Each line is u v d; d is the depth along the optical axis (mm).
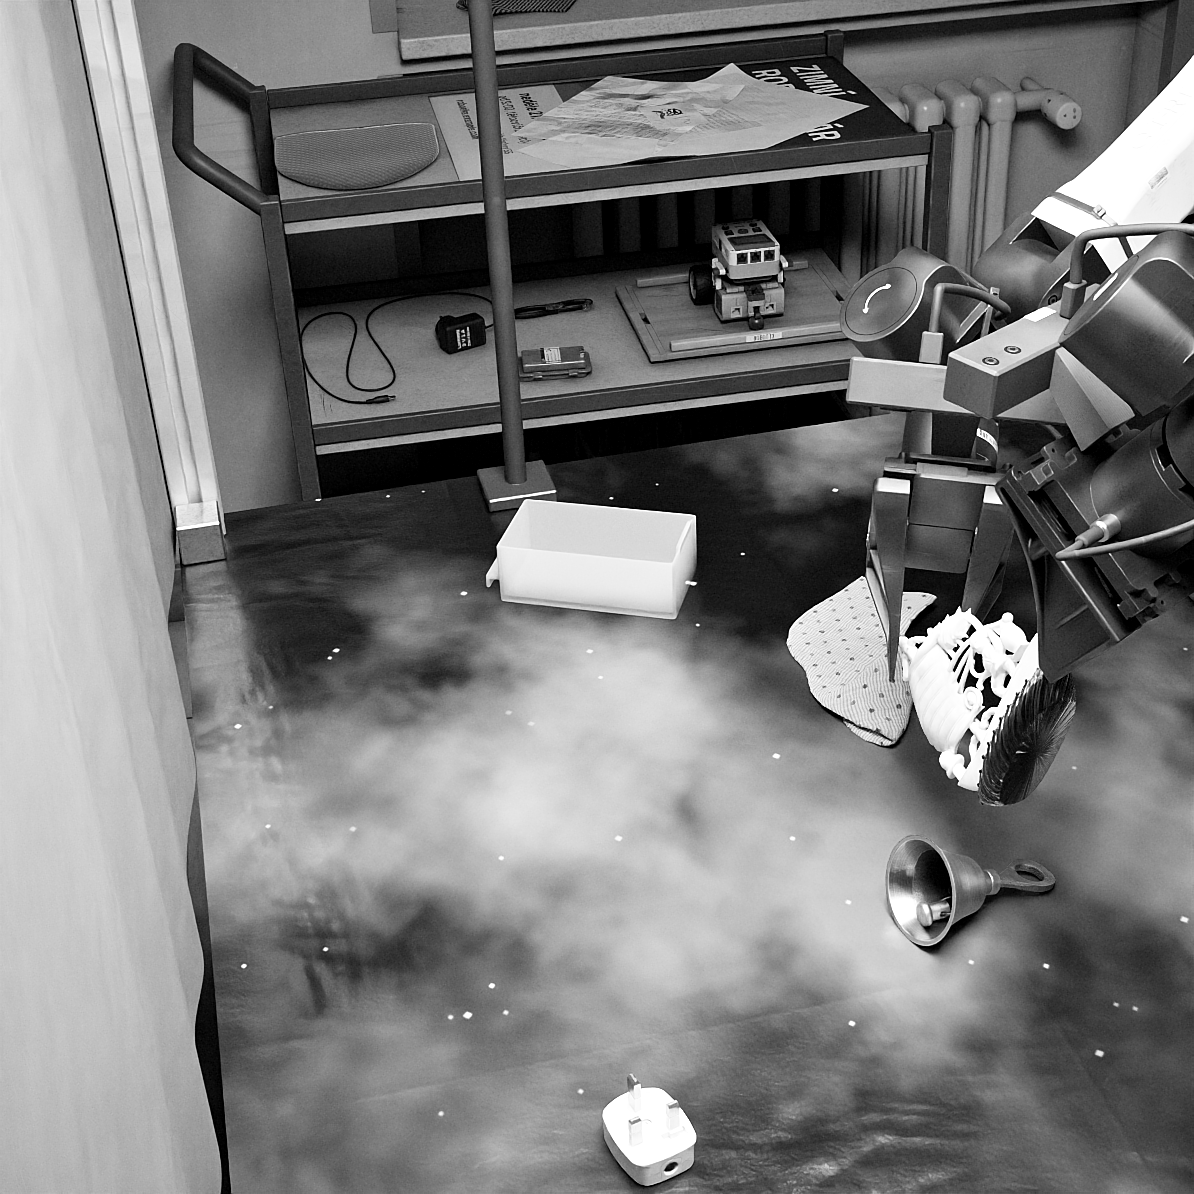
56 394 859
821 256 2827
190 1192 891
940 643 1080
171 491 1527
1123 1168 960
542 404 2396
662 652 1383
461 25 2653
